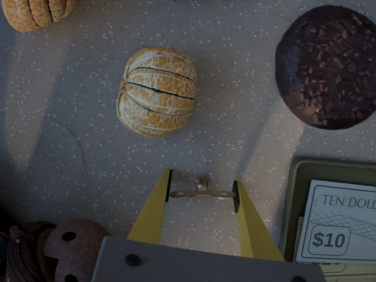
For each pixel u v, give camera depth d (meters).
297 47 0.281
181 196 0.266
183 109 0.238
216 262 0.167
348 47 0.290
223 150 0.300
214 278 0.158
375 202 0.330
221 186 0.305
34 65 0.250
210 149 0.297
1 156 0.256
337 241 0.329
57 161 0.270
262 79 0.296
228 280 0.159
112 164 0.281
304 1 0.290
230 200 0.309
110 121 0.275
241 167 0.306
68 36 0.253
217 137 0.297
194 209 0.303
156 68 0.228
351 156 0.325
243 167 0.306
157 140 0.286
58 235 0.224
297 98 0.292
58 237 0.223
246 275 0.165
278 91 0.300
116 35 0.263
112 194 0.285
